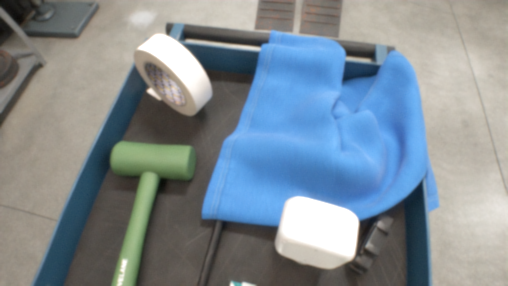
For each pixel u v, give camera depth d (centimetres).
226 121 45.6
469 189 121.9
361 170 32.6
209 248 34.5
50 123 145.2
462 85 151.3
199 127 45.1
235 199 36.7
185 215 38.2
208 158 42.4
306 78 43.9
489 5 185.9
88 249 36.3
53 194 125.8
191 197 39.4
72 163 133.4
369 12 182.1
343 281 33.8
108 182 40.9
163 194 39.8
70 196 34.5
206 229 37.2
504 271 105.3
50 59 169.2
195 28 51.5
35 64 167.8
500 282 103.5
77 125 144.1
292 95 43.8
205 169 41.5
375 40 169.0
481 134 135.7
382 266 34.5
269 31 174.9
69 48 173.1
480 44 167.6
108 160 41.8
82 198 37.0
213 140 43.9
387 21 177.6
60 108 149.9
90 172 38.0
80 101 151.7
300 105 41.9
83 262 35.4
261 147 37.5
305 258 28.3
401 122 39.1
